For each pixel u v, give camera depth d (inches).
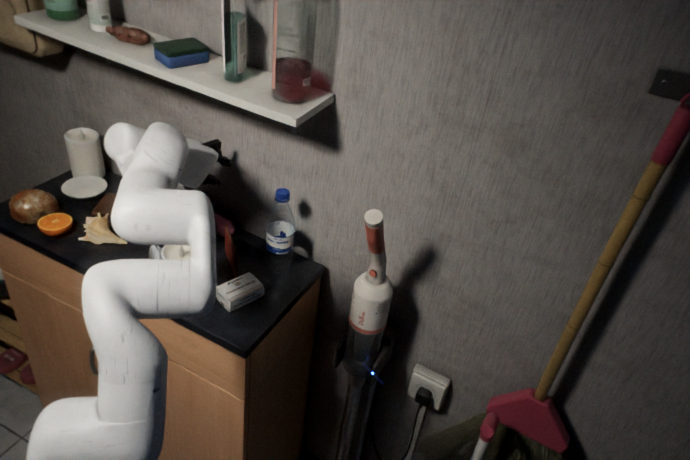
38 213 55.38
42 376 69.46
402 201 47.69
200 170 50.14
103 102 60.43
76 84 61.11
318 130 48.42
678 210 37.69
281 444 64.96
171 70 46.08
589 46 35.53
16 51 63.19
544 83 37.72
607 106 36.63
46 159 70.77
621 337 44.03
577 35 35.55
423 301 51.96
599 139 37.79
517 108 39.31
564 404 49.79
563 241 42.42
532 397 47.74
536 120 39.09
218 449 56.90
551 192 41.03
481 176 43.04
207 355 49.63
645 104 35.62
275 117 42.40
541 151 39.95
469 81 40.02
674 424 45.58
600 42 35.16
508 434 51.24
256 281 50.36
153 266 31.47
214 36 49.09
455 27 38.75
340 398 65.28
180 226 33.08
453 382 55.09
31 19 51.07
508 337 49.20
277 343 52.14
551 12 35.63
